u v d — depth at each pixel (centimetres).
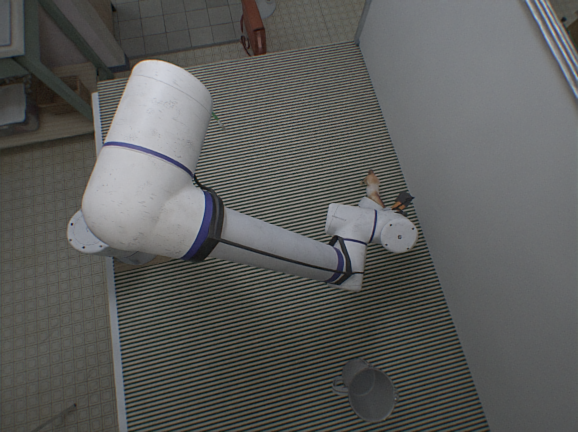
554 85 55.1
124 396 97.4
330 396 99.4
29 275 189.8
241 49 237.3
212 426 96.1
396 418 98.5
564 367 65.7
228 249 47.5
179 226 39.5
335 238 76.2
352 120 125.2
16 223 197.5
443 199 96.6
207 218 42.4
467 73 75.2
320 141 122.3
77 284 189.4
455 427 98.4
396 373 101.8
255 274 108.3
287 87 128.1
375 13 114.2
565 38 51.4
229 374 100.0
